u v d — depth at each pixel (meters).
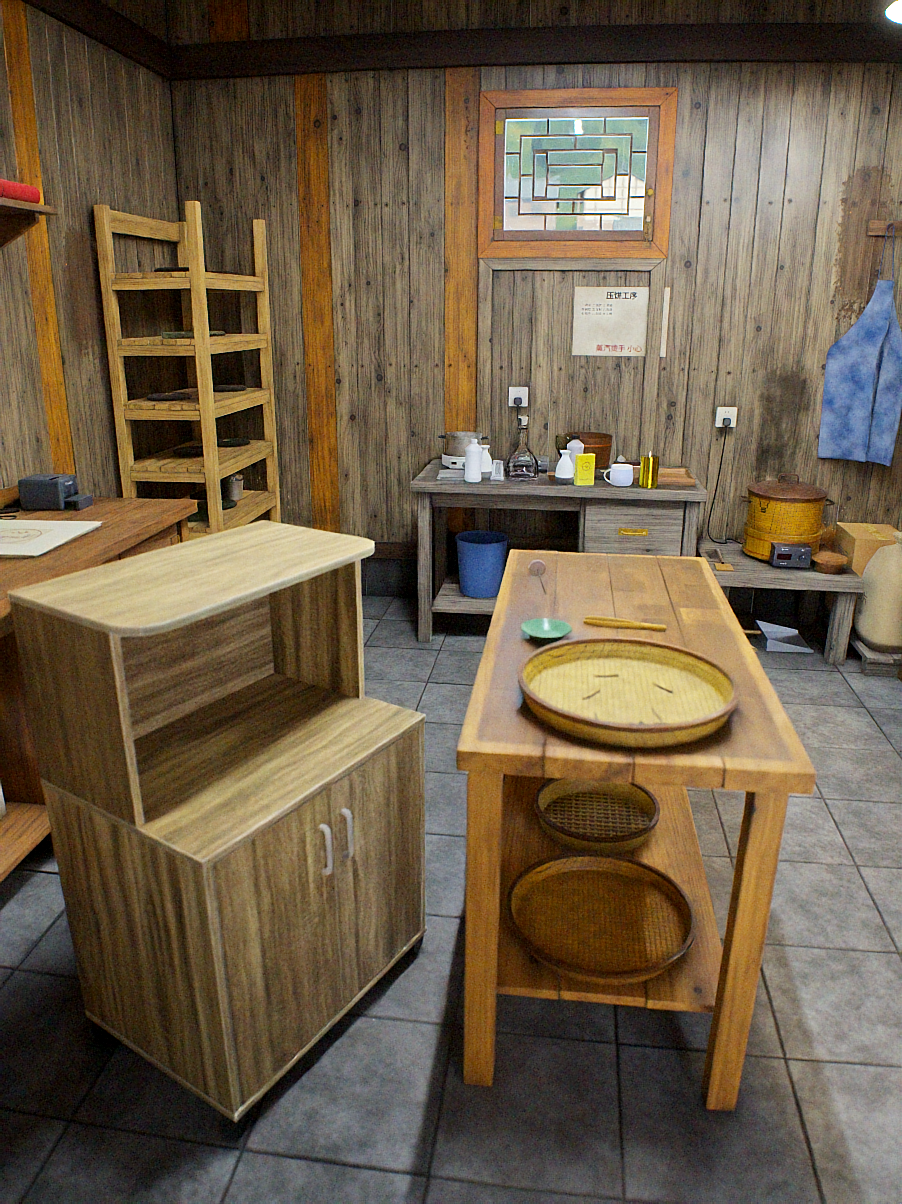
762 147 3.506
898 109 3.385
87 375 3.249
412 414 4.069
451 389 4.008
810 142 3.473
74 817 1.476
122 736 1.317
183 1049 1.491
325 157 3.760
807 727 3.007
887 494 3.876
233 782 1.502
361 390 4.068
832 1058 1.647
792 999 1.799
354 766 1.578
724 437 3.854
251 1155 1.454
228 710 1.773
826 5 3.306
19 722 2.154
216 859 1.308
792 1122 1.512
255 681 1.912
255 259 3.821
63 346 3.078
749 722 1.439
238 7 3.610
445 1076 1.625
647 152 3.554
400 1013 1.773
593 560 2.369
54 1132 1.484
